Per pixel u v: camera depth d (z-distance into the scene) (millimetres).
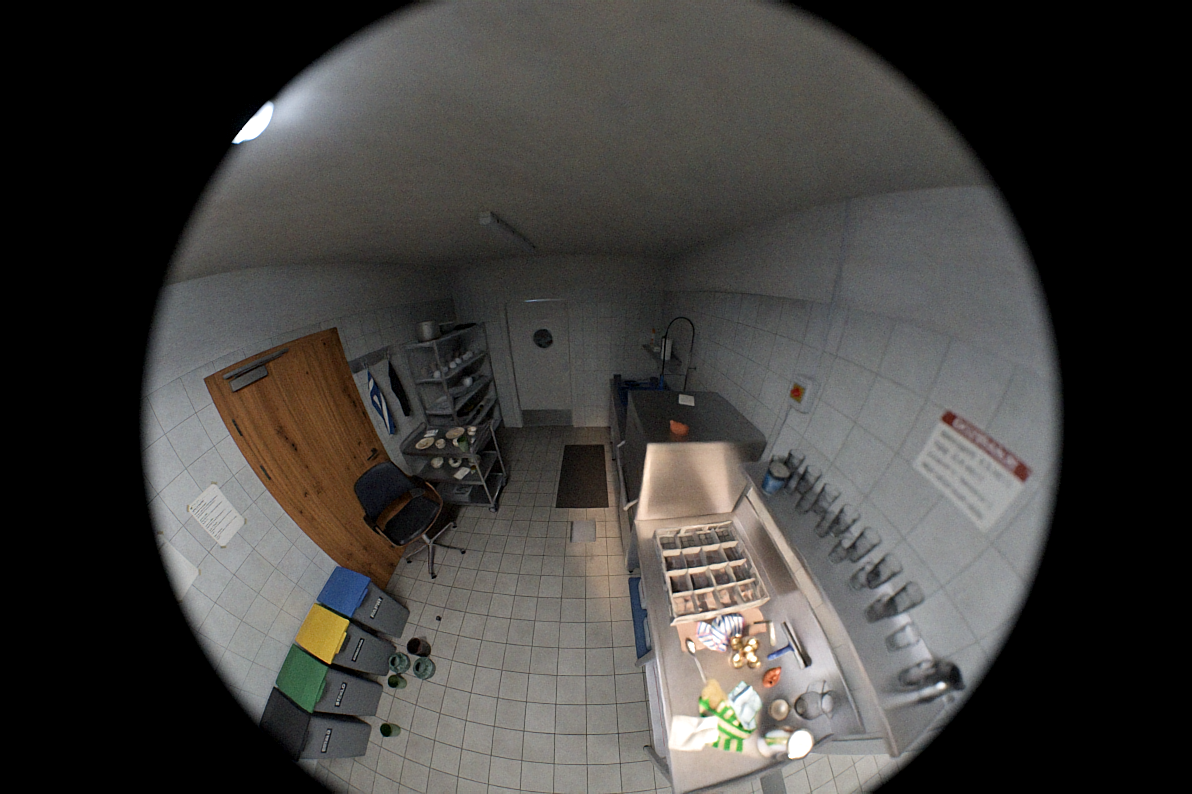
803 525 691
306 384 948
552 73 208
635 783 498
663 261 2712
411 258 1667
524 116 339
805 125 230
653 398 1505
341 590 870
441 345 2651
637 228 1488
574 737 764
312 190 284
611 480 2874
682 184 737
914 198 218
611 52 158
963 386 239
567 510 2455
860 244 479
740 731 396
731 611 844
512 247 2020
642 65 187
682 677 640
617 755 665
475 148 439
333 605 769
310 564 828
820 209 590
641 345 3302
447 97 210
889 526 447
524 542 2081
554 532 2204
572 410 3867
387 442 1789
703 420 1263
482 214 1005
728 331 1514
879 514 494
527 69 187
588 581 1775
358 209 543
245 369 516
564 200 974
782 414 1041
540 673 1121
